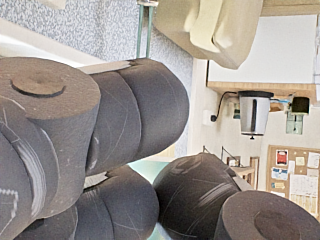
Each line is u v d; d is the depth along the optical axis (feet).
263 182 15.091
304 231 0.345
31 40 2.671
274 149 15.011
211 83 7.293
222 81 7.244
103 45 3.941
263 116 7.438
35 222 0.300
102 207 0.333
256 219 0.340
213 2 4.323
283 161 14.893
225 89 7.527
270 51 7.034
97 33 3.831
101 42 3.904
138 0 3.323
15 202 0.209
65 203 0.270
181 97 0.310
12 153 0.211
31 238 0.291
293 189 14.742
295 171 14.759
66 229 0.303
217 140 8.646
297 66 6.891
